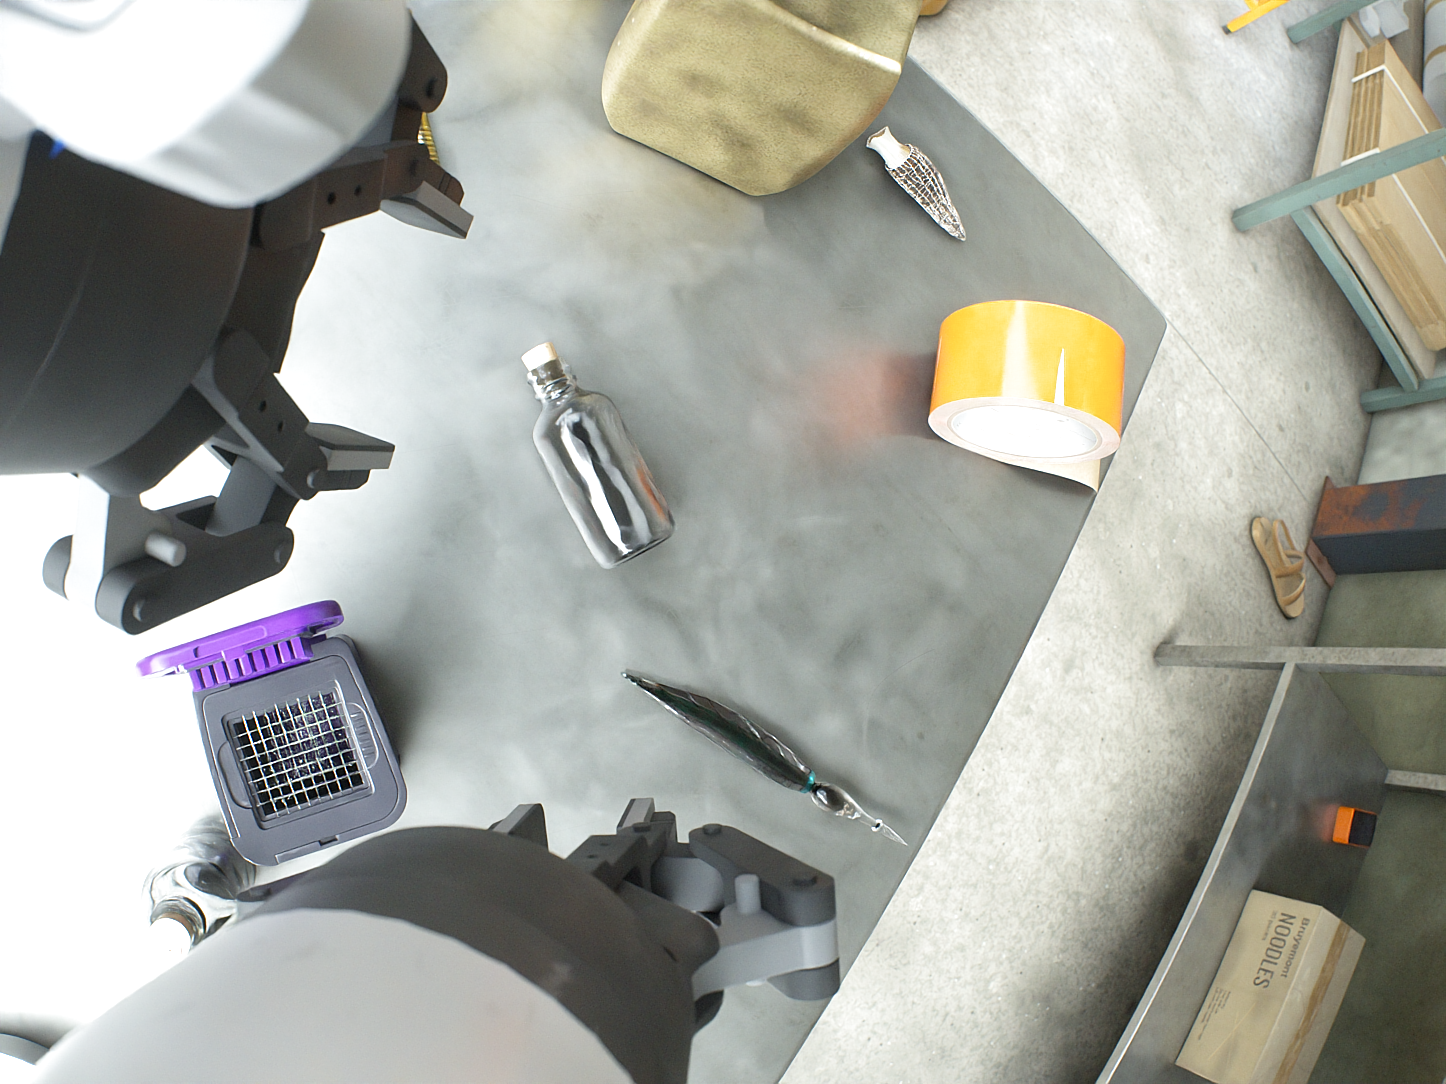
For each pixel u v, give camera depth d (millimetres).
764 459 442
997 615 494
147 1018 63
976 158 506
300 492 189
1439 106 1905
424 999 79
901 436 473
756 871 180
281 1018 67
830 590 453
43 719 308
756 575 438
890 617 466
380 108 60
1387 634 1595
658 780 415
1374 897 1300
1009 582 498
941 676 478
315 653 298
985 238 505
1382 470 1830
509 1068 75
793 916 166
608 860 179
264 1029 64
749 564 437
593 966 108
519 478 395
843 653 455
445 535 382
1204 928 1147
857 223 469
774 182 423
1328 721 1285
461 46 387
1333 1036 1203
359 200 158
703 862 209
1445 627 1466
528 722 393
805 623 447
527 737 392
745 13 308
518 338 397
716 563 430
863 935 454
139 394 100
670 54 345
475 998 83
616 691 409
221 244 100
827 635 452
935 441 482
